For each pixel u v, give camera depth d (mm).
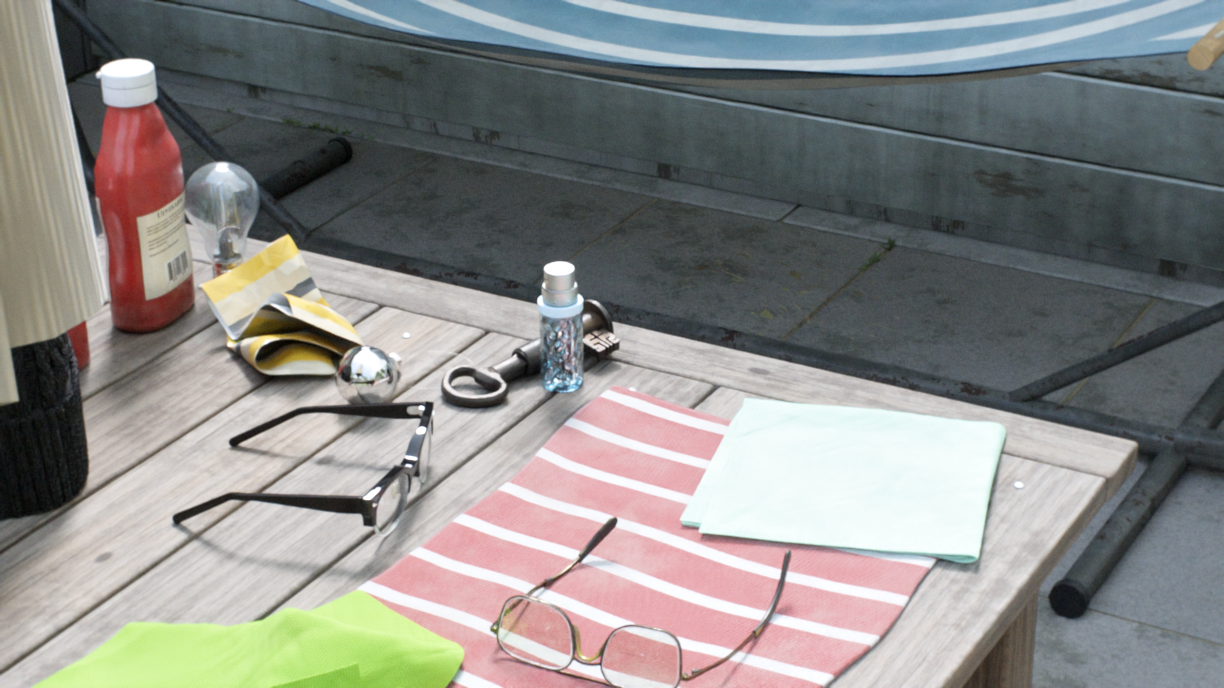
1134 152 3622
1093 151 3656
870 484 1579
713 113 3985
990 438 1629
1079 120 3648
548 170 4153
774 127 3934
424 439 1585
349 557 1518
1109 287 3669
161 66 4592
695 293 3668
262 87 4504
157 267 1811
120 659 1409
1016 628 1614
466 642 1421
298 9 4360
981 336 3509
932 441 1636
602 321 1777
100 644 1431
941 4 3242
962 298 3633
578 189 4071
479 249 3842
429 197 4050
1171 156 3593
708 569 1493
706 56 3286
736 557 1505
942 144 3786
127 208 1779
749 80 2897
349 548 1532
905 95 3785
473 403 1700
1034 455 1624
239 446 1659
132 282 1806
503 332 1822
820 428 1651
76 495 1598
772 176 3973
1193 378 3372
